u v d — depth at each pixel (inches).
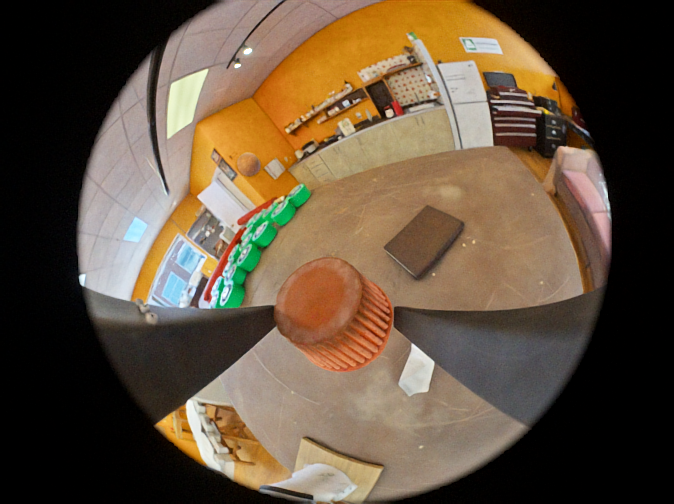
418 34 24.83
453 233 15.45
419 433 4.66
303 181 130.70
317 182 126.83
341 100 81.56
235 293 31.88
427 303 13.83
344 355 2.58
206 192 95.51
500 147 18.48
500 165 16.75
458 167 22.67
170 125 30.09
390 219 24.33
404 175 29.90
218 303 33.73
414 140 73.23
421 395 7.87
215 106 55.60
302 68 62.45
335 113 86.00
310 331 2.45
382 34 32.31
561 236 5.23
